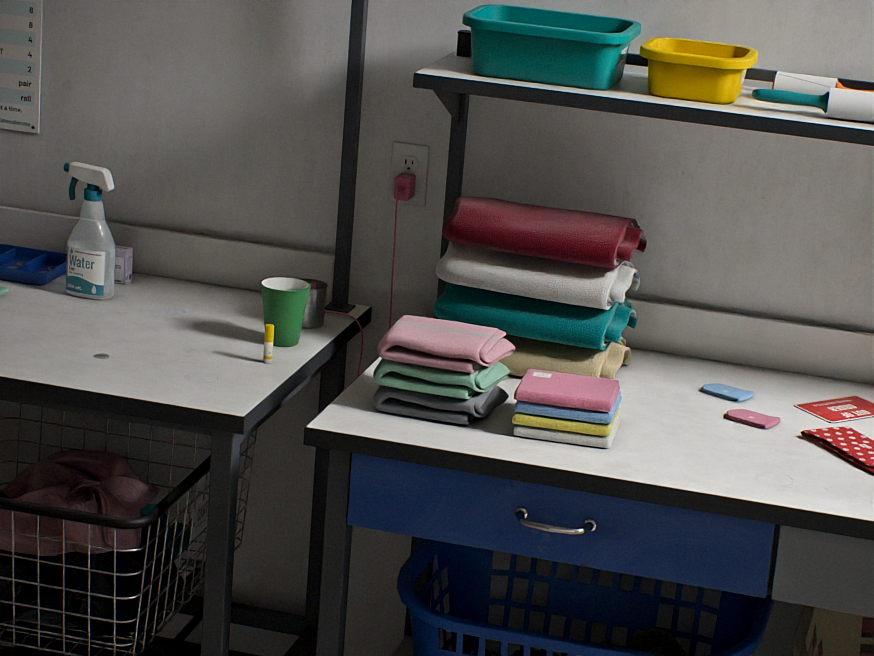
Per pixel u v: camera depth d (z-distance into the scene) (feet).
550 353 12.545
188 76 13.734
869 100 11.920
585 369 12.452
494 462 11.333
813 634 12.668
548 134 13.226
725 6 12.755
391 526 11.687
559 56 12.273
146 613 12.863
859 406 12.581
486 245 12.452
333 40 13.427
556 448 11.537
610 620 13.364
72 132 14.038
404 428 11.653
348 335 13.348
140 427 14.453
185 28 13.657
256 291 13.885
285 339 12.805
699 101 12.203
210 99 13.735
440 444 11.460
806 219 12.951
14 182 14.235
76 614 12.184
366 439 11.487
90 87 13.925
